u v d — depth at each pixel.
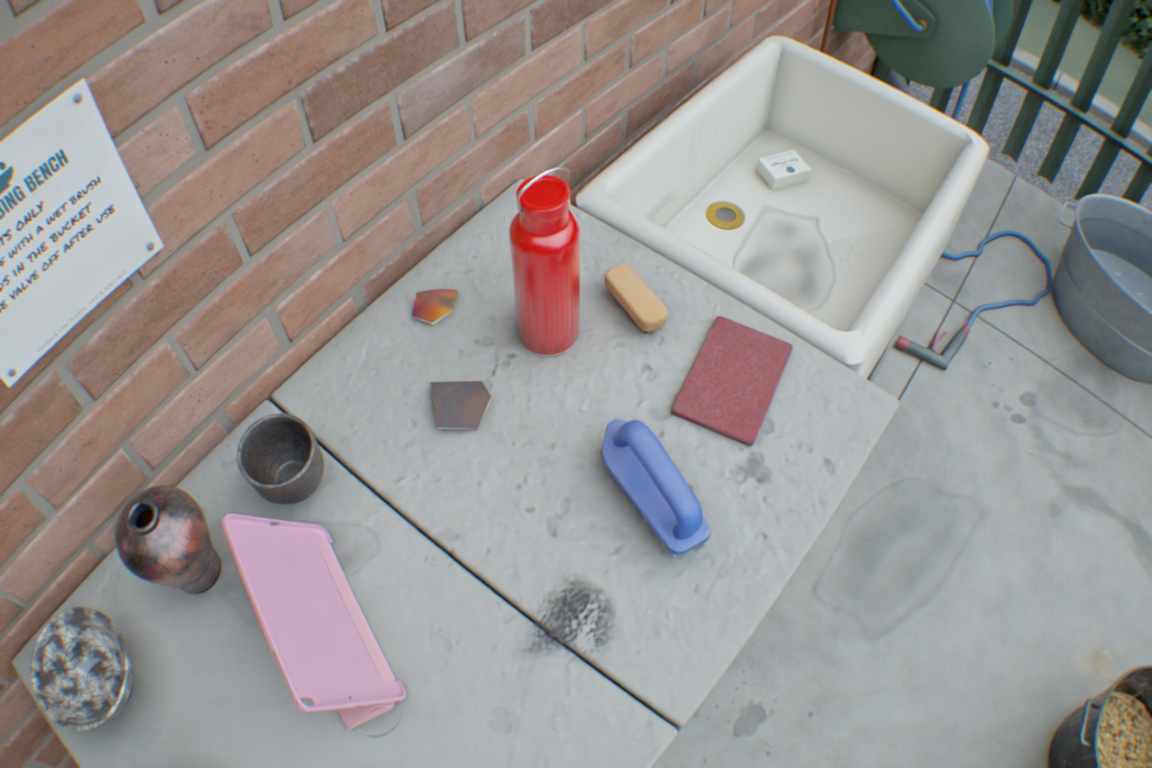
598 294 0.989
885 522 1.741
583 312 0.973
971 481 1.792
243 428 0.884
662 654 0.745
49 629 0.670
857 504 1.768
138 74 0.546
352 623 0.742
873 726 1.481
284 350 0.908
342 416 0.894
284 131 0.722
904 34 1.714
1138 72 1.824
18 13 0.420
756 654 1.583
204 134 0.640
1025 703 1.476
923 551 1.697
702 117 1.198
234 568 0.789
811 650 1.582
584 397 0.907
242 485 0.844
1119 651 1.517
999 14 1.687
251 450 0.808
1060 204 2.354
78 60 0.491
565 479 0.851
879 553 1.699
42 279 0.563
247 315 0.820
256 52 0.637
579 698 0.721
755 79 1.290
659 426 0.886
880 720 1.487
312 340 0.940
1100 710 1.223
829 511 0.826
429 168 0.944
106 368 0.681
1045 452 1.829
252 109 0.671
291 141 0.737
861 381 0.917
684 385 0.904
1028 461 1.817
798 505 0.831
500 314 0.972
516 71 0.971
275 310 0.858
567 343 0.928
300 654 0.654
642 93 1.273
